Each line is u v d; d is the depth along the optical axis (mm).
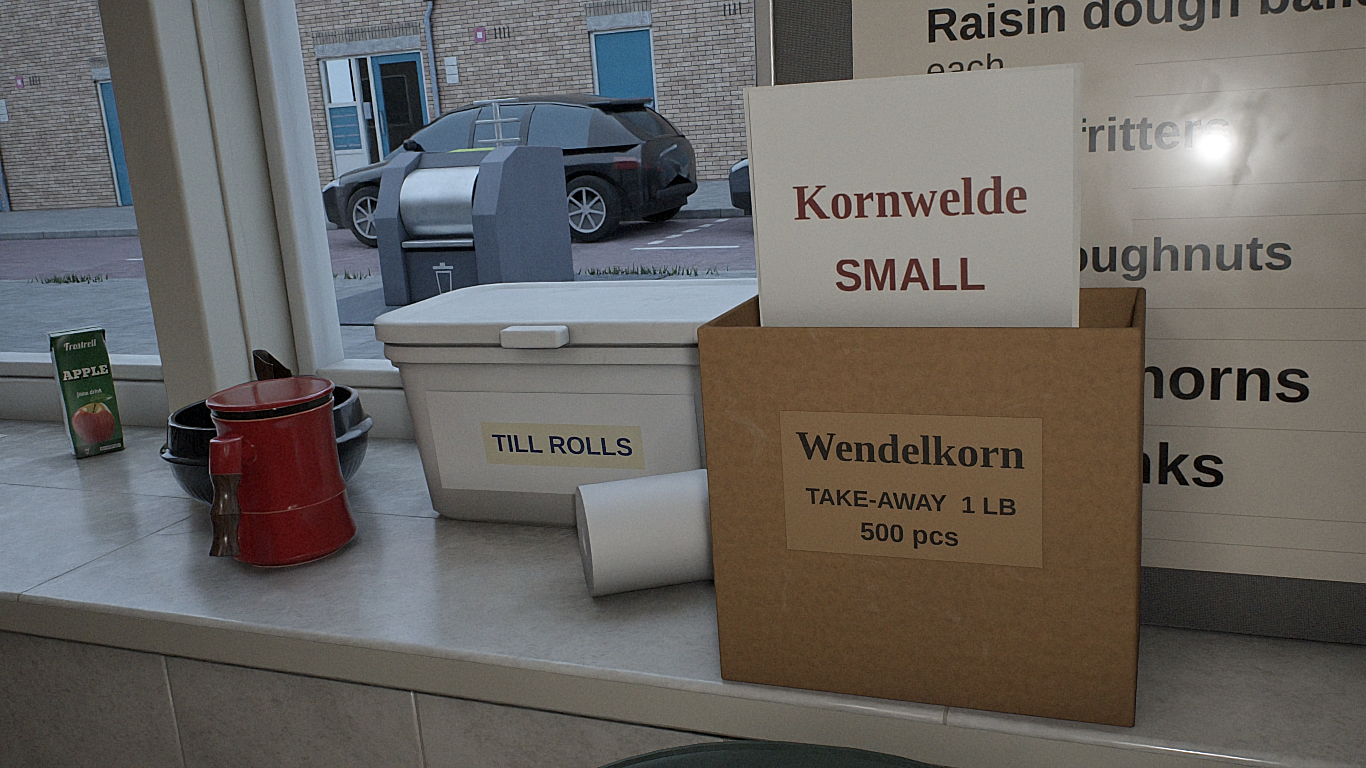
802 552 587
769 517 589
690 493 723
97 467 1113
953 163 527
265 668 739
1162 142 603
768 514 589
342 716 757
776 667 608
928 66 641
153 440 1197
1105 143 613
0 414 1346
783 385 569
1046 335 519
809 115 546
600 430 824
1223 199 596
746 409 579
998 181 523
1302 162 580
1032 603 551
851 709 589
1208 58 589
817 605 591
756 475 586
